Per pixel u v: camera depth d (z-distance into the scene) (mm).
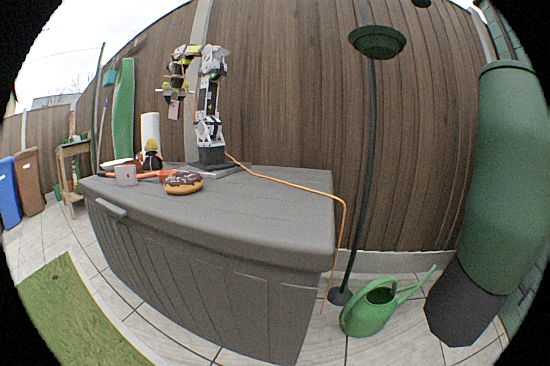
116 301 494
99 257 734
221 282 301
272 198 379
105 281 578
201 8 665
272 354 366
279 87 755
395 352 353
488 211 267
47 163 1184
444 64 458
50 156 1244
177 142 979
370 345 426
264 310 293
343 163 759
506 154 185
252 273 273
